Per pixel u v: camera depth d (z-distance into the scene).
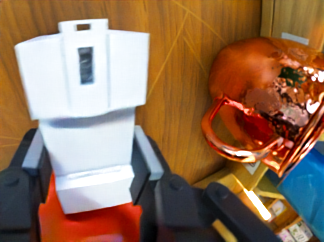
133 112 0.064
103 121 0.063
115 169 0.075
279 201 1.272
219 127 0.175
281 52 0.060
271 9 0.087
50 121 0.059
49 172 0.073
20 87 0.107
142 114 0.140
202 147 0.188
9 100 0.110
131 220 0.095
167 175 0.056
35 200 0.052
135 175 0.070
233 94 0.092
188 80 0.129
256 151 0.063
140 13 0.094
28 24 0.086
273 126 0.064
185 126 0.160
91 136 0.066
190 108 0.147
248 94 0.079
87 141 0.067
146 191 0.061
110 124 0.065
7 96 0.109
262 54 0.070
